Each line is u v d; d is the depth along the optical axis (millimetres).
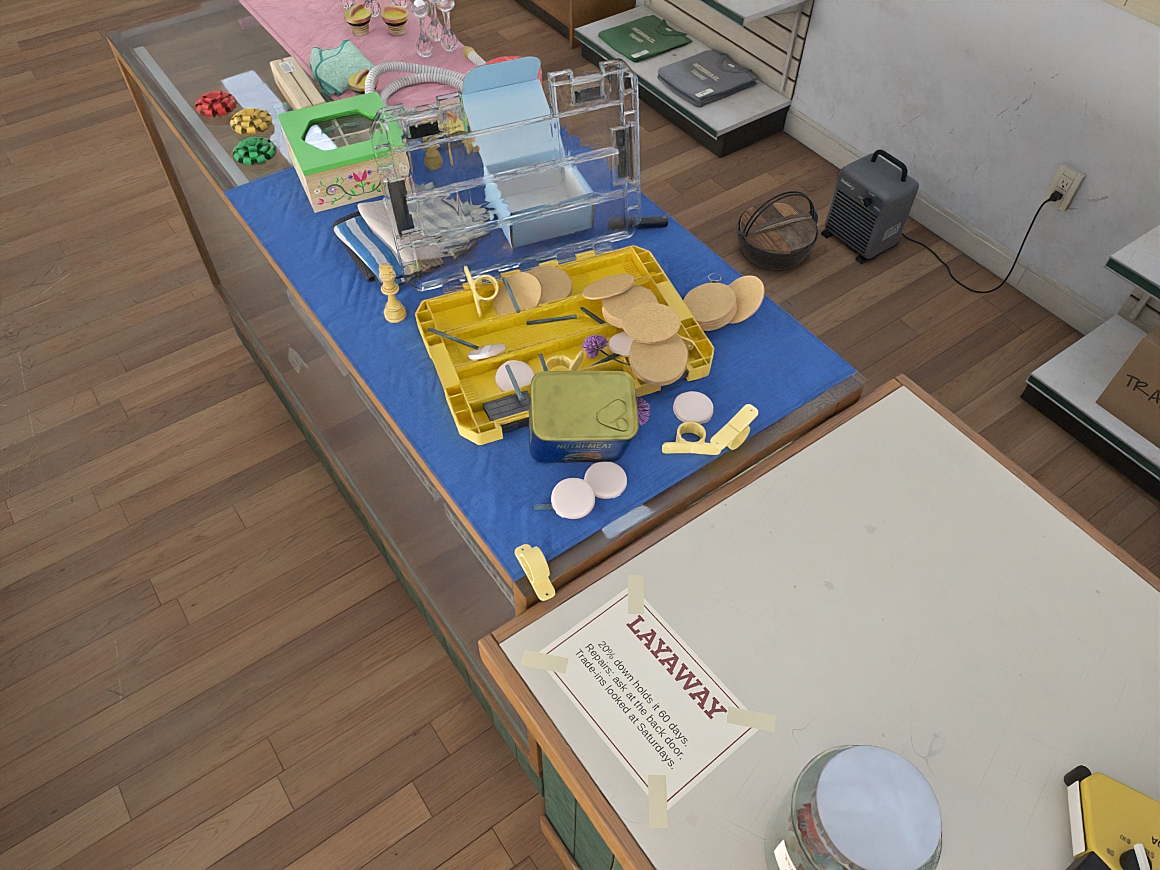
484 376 1162
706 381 1166
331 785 1753
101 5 3692
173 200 2893
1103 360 2339
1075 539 1058
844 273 2717
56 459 2238
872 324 2581
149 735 1809
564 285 1242
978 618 992
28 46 3480
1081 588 1017
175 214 2849
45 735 1806
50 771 1762
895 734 909
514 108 1363
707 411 1123
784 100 3097
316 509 2156
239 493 2182
